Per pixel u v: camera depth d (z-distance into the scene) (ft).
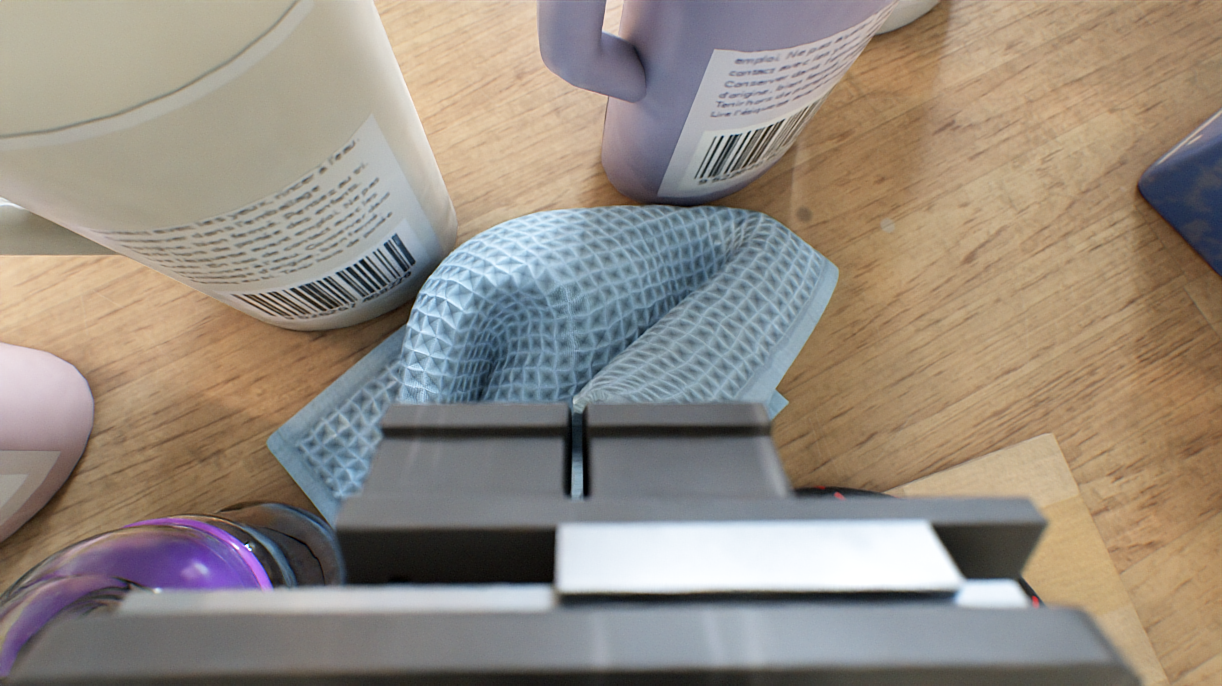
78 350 0.890
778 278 0.832
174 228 0.509
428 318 0.753
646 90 0.688
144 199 0.456
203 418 0.882
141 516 0.855
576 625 0.192
